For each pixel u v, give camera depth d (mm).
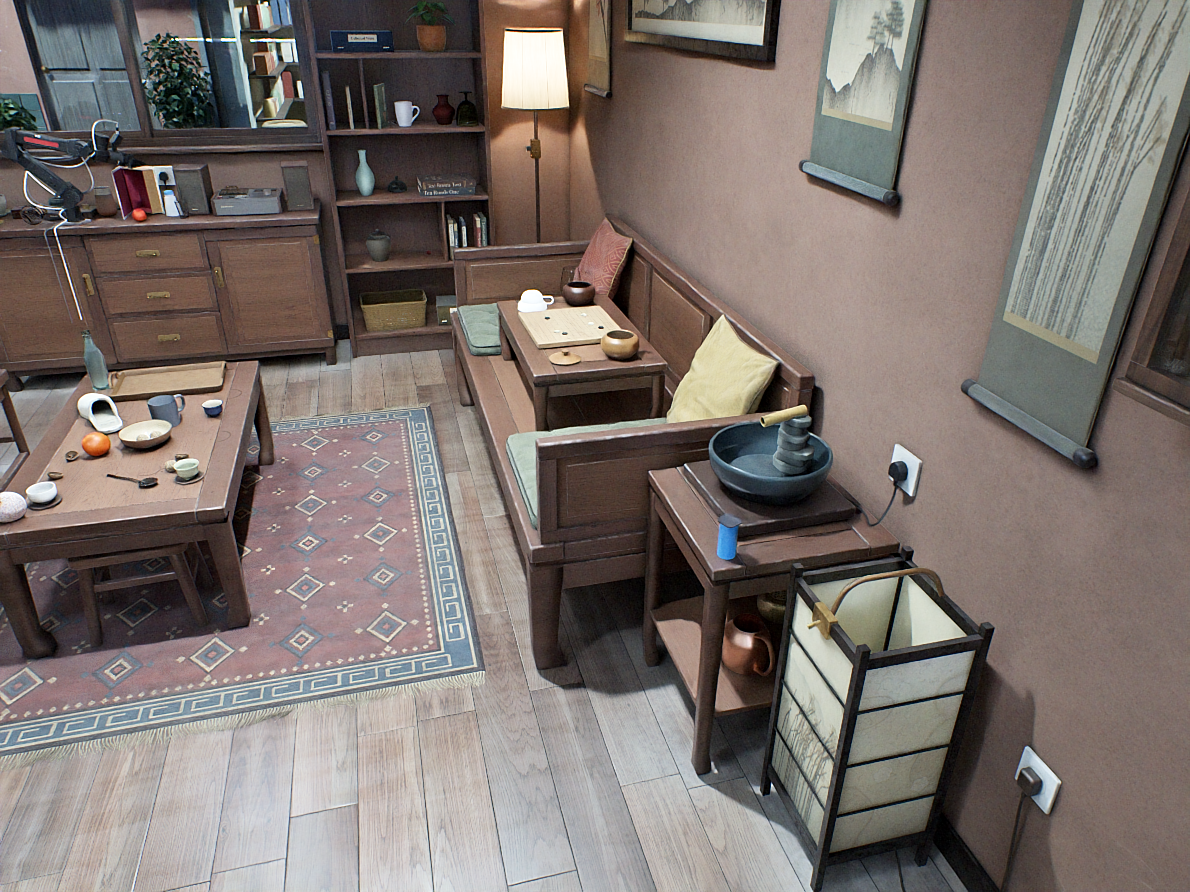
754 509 1887
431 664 2370
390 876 1806
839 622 1794
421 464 3390
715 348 2428
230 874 1811
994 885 1708
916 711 1600
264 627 2507
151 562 2793
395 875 1808
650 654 2352
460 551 2857
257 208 3934
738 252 2557
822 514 1879
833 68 1918
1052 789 1510
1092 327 1305
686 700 2261
